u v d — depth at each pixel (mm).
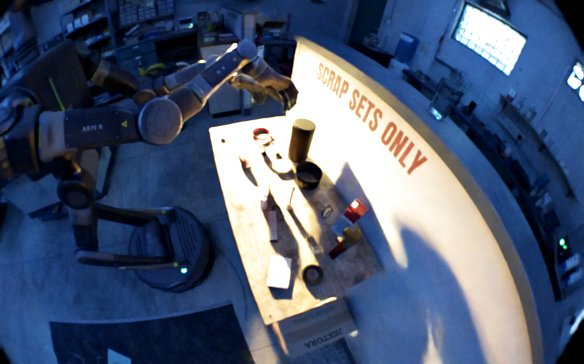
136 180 1446
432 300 340
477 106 1387
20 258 615
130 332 754
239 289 1084
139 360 654
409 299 419
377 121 434
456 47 1336
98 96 1938
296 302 444
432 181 327
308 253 530
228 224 1341
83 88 309
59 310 603
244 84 696
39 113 126
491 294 190
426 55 1778
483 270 217
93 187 384
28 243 753
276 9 2428
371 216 540
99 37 1322
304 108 765
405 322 431
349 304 760
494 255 197
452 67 1493
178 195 1423
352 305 735
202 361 765
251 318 984
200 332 878
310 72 646
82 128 194
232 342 874
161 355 724
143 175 1487
